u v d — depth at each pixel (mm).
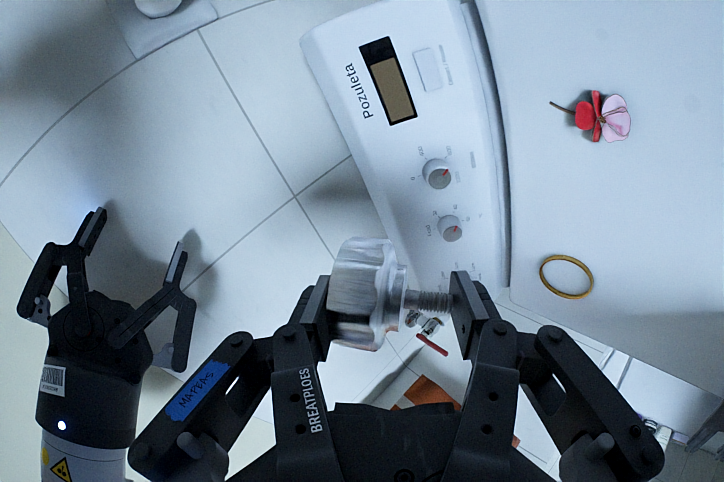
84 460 65
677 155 85
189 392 60
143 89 155
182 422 51
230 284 259
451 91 185
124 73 139
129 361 128
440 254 300
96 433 78
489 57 168
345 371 422
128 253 185
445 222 258
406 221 271
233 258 254
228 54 188
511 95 165
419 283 334
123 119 152
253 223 257
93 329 117
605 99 106
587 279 209
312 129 266
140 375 130
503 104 177
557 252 225
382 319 102
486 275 323
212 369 69
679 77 59
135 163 171
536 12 106
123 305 141
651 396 517
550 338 66
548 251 234
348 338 103
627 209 139
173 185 198
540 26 111
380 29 157
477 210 258
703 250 89
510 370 56
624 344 199
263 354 82
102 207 160
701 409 318
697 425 295
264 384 84
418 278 328
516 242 265
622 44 78
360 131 212
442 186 223
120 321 134
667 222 112
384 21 153
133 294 194
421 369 529
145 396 216
